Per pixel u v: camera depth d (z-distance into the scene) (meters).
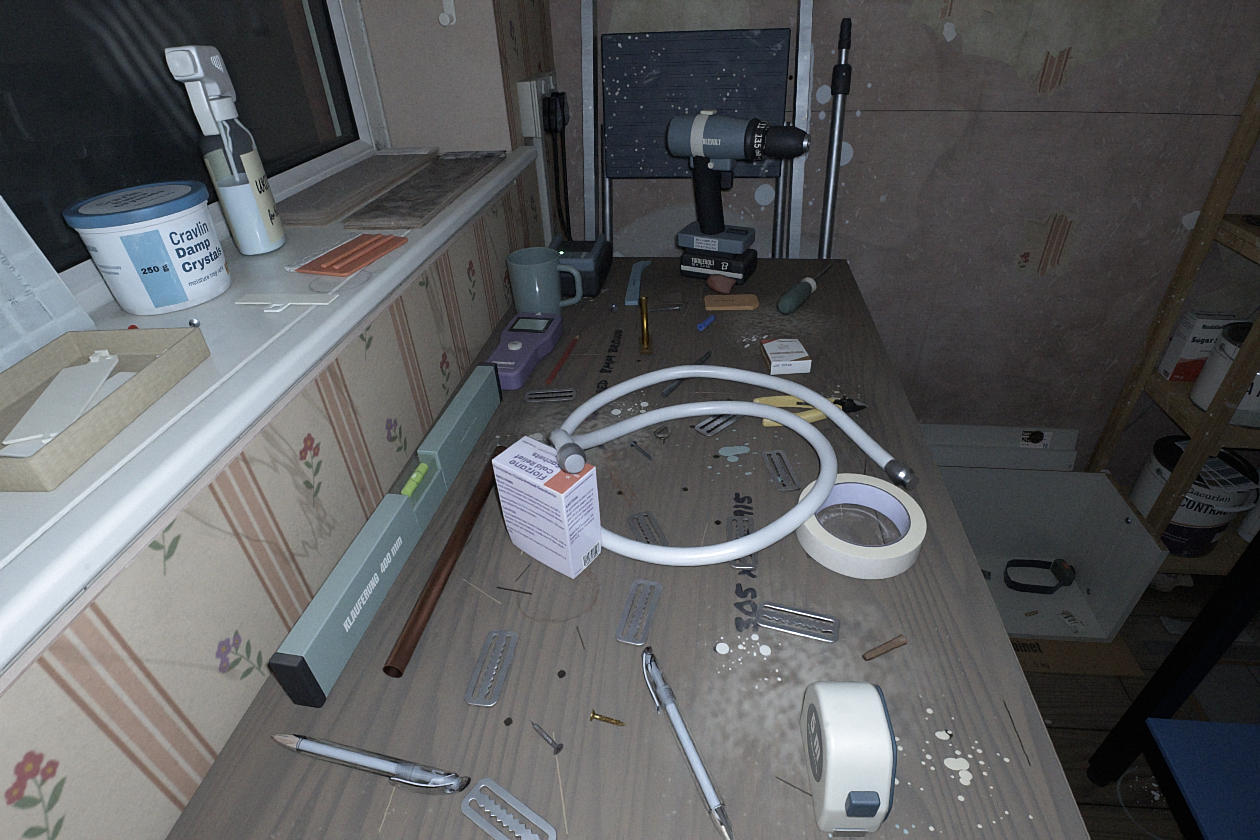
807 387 0.748
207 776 0.391
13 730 0.280
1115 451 1.526
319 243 0.635
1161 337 1.300
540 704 0.427
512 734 0.410
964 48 1.099
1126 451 1.522
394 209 0.689
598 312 0.943
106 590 0.329
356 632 0.469
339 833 0.362
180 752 0.380
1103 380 1.424
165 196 0.490
